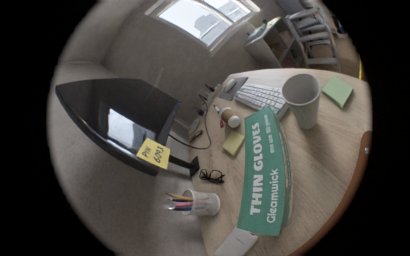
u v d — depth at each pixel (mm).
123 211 106
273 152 104
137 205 158
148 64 776
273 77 312
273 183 80
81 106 57
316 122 122
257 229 51
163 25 620
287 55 794
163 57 792
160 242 85
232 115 345
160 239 96
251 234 87
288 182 83
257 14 687
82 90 67
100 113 93
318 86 77
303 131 146
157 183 289
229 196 211
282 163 85
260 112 160
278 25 642
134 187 204
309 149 117
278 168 86
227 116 356
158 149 142
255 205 77
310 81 97
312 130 126
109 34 341
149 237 83
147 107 240
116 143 88
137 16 433
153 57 761
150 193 230
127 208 124
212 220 185
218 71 991
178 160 405
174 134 712
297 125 166
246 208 83
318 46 482
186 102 1048
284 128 195
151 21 546
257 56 901
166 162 131
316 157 96
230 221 151
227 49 903
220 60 944
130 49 627
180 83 951
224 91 660
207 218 201
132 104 195
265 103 269
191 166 431
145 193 217
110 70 627
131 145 108
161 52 763
